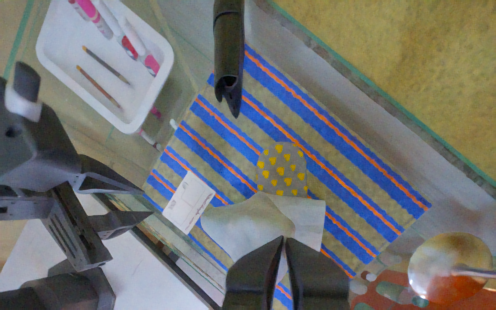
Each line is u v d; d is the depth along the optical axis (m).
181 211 0.334
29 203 0.140
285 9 0.267
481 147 0.241
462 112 0.225
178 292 0.400
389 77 0.247
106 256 0.184
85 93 0.311
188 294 0.397
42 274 0.451
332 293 0.069
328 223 0.299
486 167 0.255
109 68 0.308
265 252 0.100
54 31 0.308
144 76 0.310
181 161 0.321
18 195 0.129
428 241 0.280
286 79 0.277
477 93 0.203
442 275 0.273
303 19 0.262
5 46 0.358
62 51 0.323
